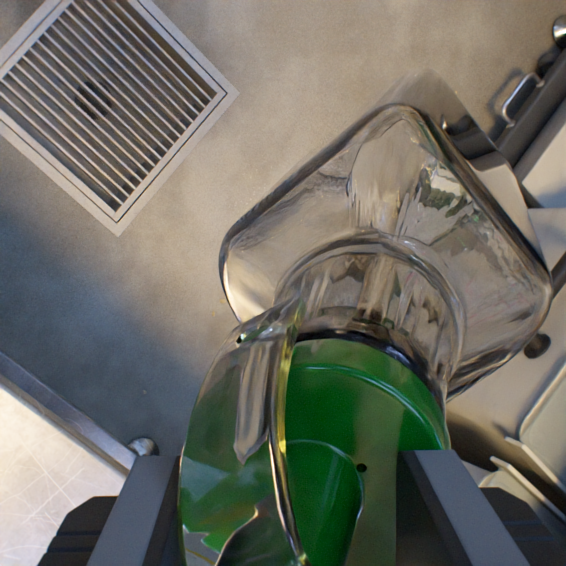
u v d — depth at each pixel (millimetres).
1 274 1393
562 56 1649
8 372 1142
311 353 116
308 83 1568
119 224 1459
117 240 1462
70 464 560
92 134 1425
